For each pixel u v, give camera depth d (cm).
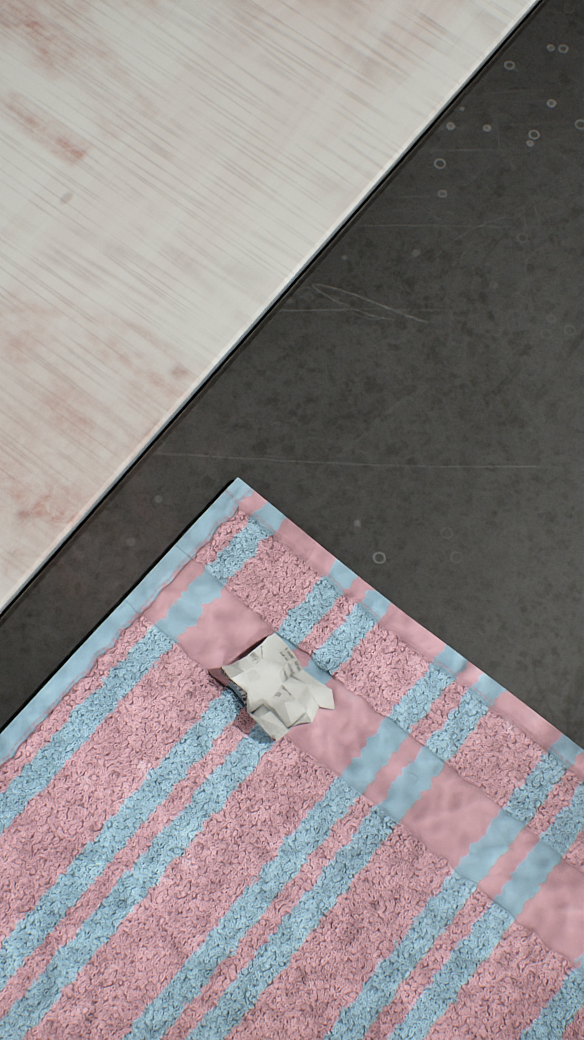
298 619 82.6
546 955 77.3
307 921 77.5
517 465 86.4
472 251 90.7
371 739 80.6
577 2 96.7
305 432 86.6
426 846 78.9
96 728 80.3
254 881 78.0
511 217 91.6
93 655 81.5
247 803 79.3
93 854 78.2
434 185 92.1
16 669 81.6
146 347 88.0
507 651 82.8
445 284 90.0
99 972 76.3
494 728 81.0
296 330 88.7
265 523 84.3
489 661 82.6
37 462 85.4
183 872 78.0
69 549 83.9
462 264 90.4
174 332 88.3
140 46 94.6
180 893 77.7
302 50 94.9
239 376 87.6
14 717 80.7
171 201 91.1
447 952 77.2
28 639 82.1
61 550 84.0
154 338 88.2
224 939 77.0
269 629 82.4
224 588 83.0
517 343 88.9
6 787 79.1
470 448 86.6
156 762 79.8
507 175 92.5
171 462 85.7
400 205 91.6
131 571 83.6
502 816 79.5
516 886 78.4
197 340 88.2
